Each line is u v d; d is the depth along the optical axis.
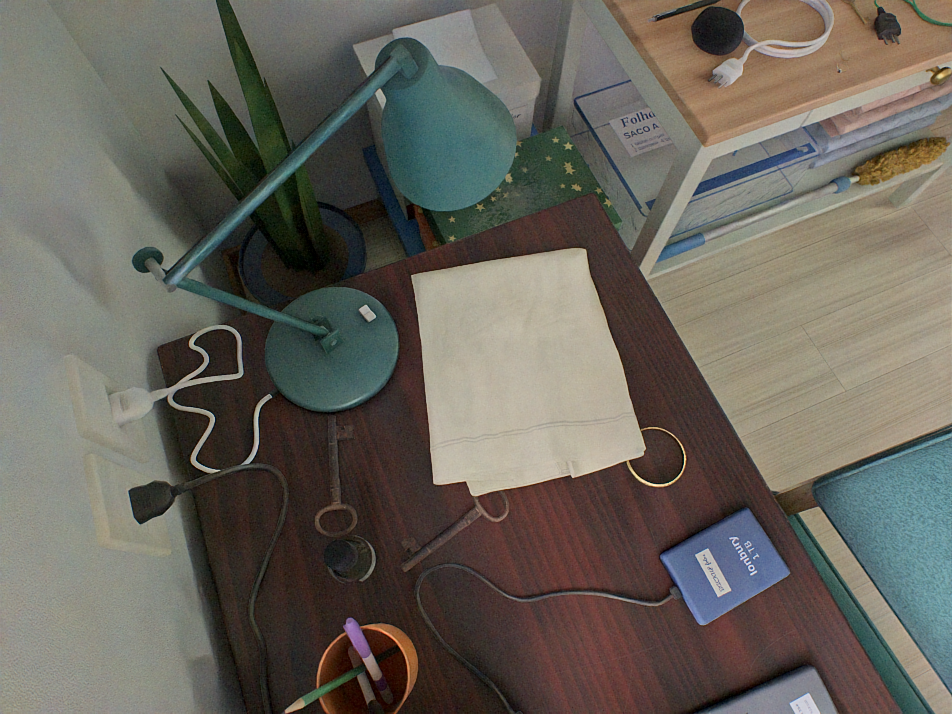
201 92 1.172
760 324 1.600
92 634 0.453
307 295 0.764
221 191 1.413
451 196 0.586
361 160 1.506
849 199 1.520
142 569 0.562
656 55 0.981
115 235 0.836
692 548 0.658
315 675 0.623
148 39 1.044
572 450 0.695
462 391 0.728
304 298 0.762
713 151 1.024
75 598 0.449
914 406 1.519
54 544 0.449
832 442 1.484
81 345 0.612
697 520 0.683
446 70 0.526
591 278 0.793
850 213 1.730
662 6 1.021
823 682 0.624
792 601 0.652
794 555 0.670
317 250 1.294
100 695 0.436
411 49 0.480
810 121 1.076
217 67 1.140
